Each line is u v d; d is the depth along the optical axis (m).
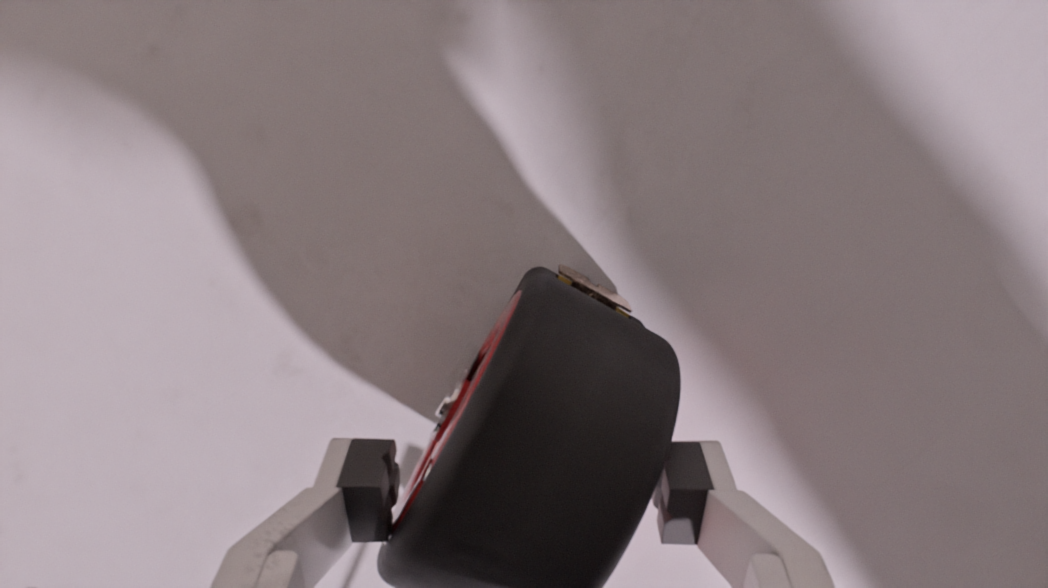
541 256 0.222
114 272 0.219
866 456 0.231
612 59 0.218
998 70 0.222
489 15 0.216
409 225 0.220
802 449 0.230
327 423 0.225
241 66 0.215
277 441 0.225
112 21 0.213
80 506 0.225
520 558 0.135
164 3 0.213
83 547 0.226
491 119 0.218
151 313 0.220
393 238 0.221
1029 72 0.222
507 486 0.133
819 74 0.220
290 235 0.220
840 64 0.220
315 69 0.216
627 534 0.136
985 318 0.228
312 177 0.218
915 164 0.223
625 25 0.217
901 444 0.231
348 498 0.143
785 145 0.222
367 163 0.218
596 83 0.218
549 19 0.216
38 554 0.226
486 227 0.221
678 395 0.152
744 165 0.222
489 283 0.223
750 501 0.138
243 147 0.217
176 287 0.220
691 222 0.223
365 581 0.229
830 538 0.233
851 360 0.228
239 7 0.214
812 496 0.231
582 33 0.217
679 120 0.220
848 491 0.231
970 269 0.226
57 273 0.218
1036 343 0.229
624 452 0.138
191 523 0.226
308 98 0.216
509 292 0.223
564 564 0.135
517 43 0.217
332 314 0.222
